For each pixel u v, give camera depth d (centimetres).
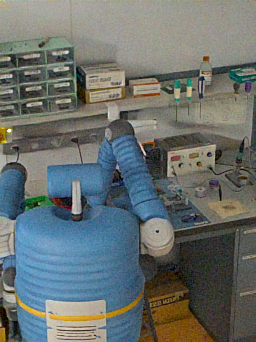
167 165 434.1
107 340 317.5
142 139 451.8
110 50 423.7
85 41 417.2
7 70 383.1
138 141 407.2
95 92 408.6
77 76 415.1
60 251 300.3
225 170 446.0
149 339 455.4
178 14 427.7
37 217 311.4
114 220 309.1
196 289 461.1
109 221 308.2
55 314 310.2
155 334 425.3
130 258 309.5
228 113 462.9
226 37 442.5
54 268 302.8
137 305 321.8
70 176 308.8
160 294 459.7
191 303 471.4
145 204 319.5
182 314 470.1
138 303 321.7
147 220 319.4
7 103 405.5
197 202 414.0
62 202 379.6
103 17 415.0
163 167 440.0
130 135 333.2
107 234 302.7
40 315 312.9
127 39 424.2
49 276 304.5
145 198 321.3
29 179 439.3
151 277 405.5
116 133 333.0
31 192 423.8
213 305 443.2
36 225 306.7
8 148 423.3
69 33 412.6
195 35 436.0
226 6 434.9
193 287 464.7
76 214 315.1
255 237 409.2
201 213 403.5
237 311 425.8
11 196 336.9
